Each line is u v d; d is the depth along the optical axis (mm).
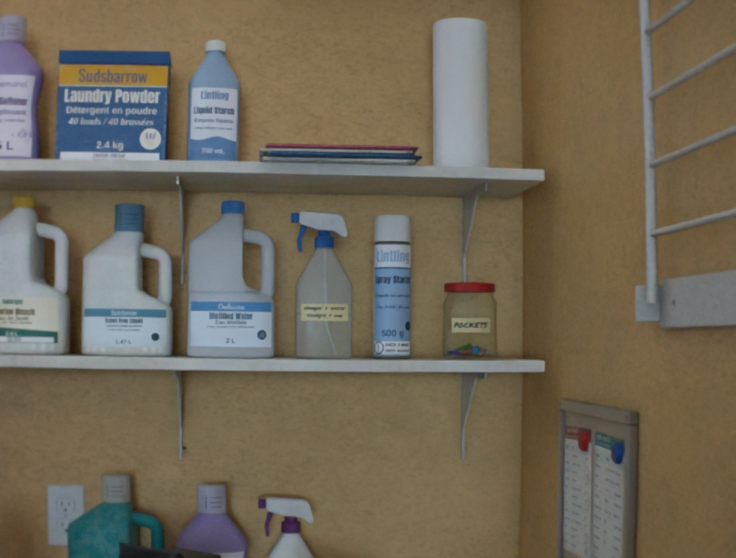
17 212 1836
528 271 2042
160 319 1835
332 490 2026
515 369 1821
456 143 1908
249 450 2013
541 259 1952
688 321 1252
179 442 2000
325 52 2066
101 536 1852
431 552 2041
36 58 2005
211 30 2044
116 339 1820
